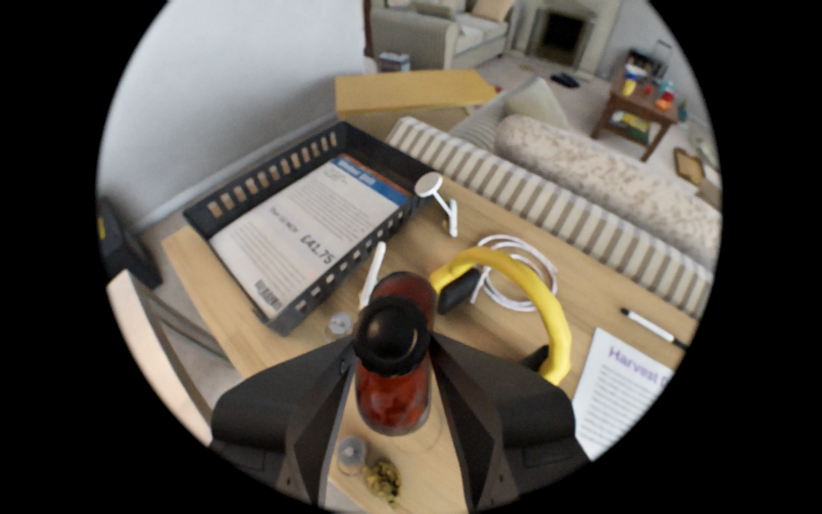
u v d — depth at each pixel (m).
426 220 0.480
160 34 1.026
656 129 2.383
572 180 0.584
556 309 0.209
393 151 0.521
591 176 0.556
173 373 0.308
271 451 0.052
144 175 1.278
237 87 1.480
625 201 0.529
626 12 2.555
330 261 0.411
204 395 0.888
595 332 0.352
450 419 0.093
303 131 2.004
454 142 0.649
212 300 0.365
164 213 1.449
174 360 0.343
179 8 1.031
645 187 0.500
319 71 1.868
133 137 1.150
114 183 1.151
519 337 0.350
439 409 0.292
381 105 1.523
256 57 1.479
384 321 0.107
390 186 0.526
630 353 0.329
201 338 0.575
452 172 0.620
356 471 0.247
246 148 1.718
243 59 1.426
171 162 1.374
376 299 0.113
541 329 0.357
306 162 0.549
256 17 1.359
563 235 0.514
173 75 1.180
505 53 3.498
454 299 0.336
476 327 0.358
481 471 0.073
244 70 1.463
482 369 0.080
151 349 0.323
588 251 0.494
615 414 0.278
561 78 2.856
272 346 0.330
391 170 0.556
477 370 0.080
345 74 2.062
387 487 0.195
